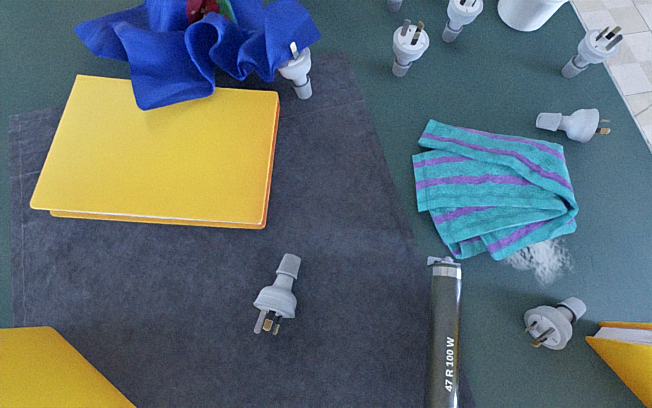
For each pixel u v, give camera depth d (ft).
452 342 0.917
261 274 1.078
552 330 0.982
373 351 1.030
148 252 1.076
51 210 1.082
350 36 1.397
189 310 1.032
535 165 1.133
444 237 1.100
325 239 1.126
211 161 1.085
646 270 1.172
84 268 1.049
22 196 1.104
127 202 1.020
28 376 0.758
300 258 1.101
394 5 1.414
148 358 0.986
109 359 0.978
